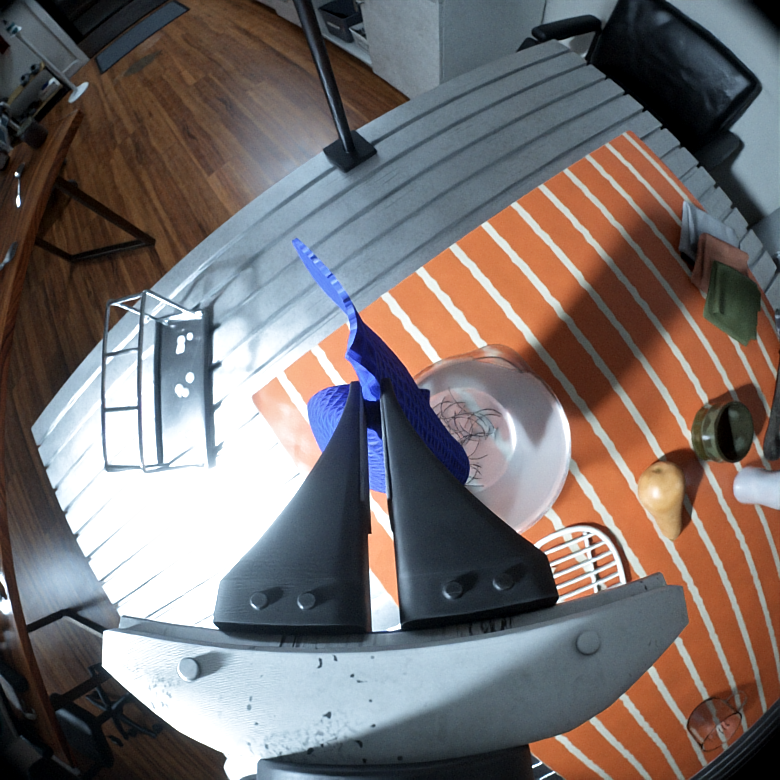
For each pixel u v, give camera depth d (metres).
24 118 1.873
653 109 0.797
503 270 0.483
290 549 0.094
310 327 0.507
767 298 0.425
